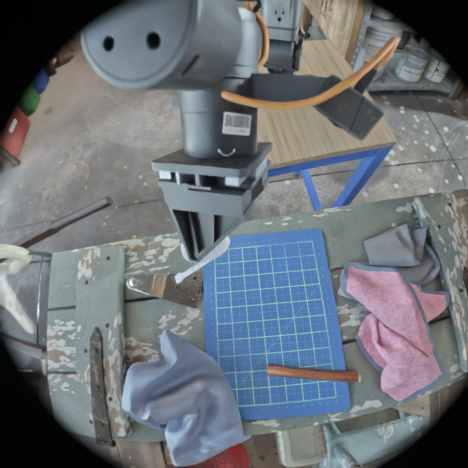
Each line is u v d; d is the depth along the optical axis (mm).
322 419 323
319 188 1206
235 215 173
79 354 355
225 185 176
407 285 352
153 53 81
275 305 381
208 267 409
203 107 152
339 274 393
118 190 1283
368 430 498
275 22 346
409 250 368
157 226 1194
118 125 1452
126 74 87
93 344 357
